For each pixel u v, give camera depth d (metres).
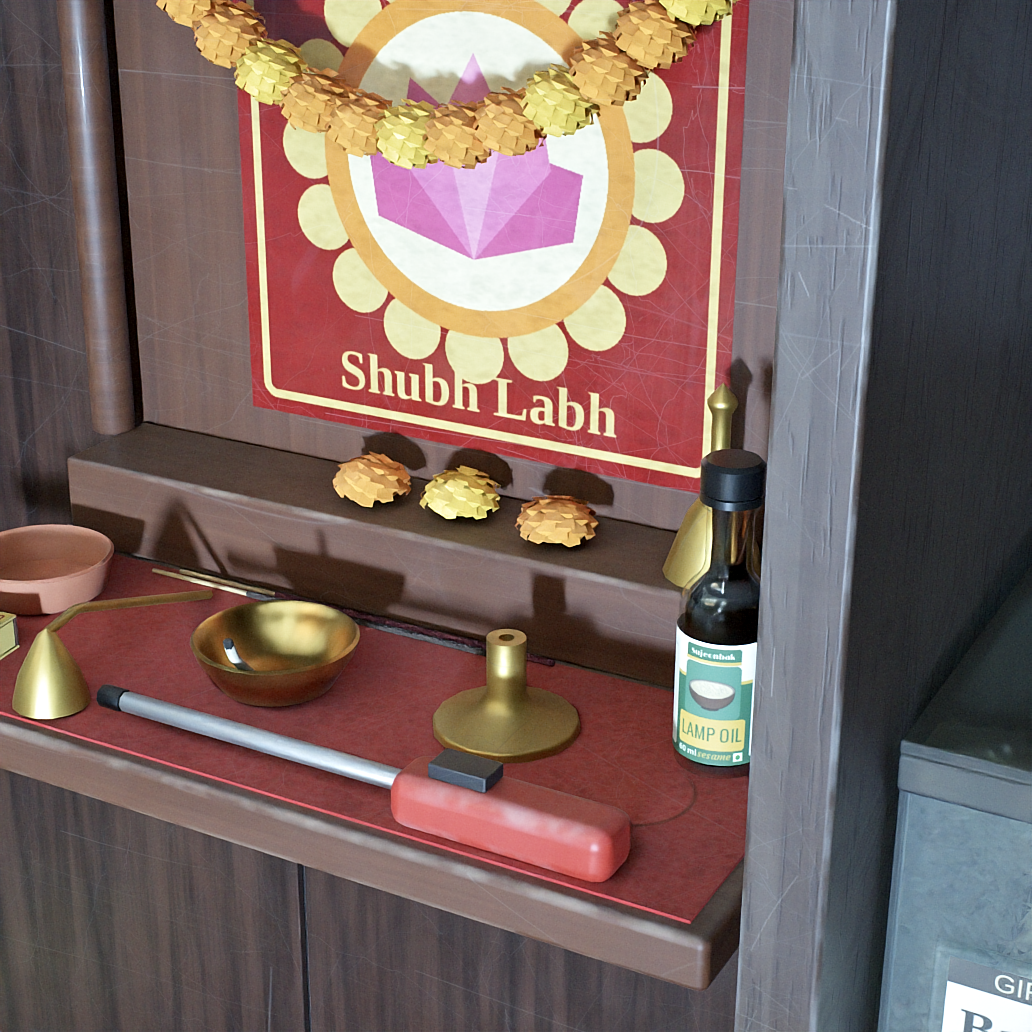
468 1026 1.036
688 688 0.727
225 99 0.890
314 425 0.930
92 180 0.913
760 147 0.772
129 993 1.165
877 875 0.499
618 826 0.668
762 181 0.776
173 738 0.765
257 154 0.891
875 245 0.398
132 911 1.138
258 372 0.935
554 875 0.675
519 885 0.673
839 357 0.410
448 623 0.852
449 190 0.848
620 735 0.769
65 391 1.022
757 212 0.782
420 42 0.830
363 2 0.837
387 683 0.809
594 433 0.854
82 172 0.912
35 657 0.776
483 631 0.844
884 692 0.470
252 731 0.736
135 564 0.922
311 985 1.084
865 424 0.414
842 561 0.426
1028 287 0.525
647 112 0.790
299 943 1.078
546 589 0.820
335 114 0.790
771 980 0.475
